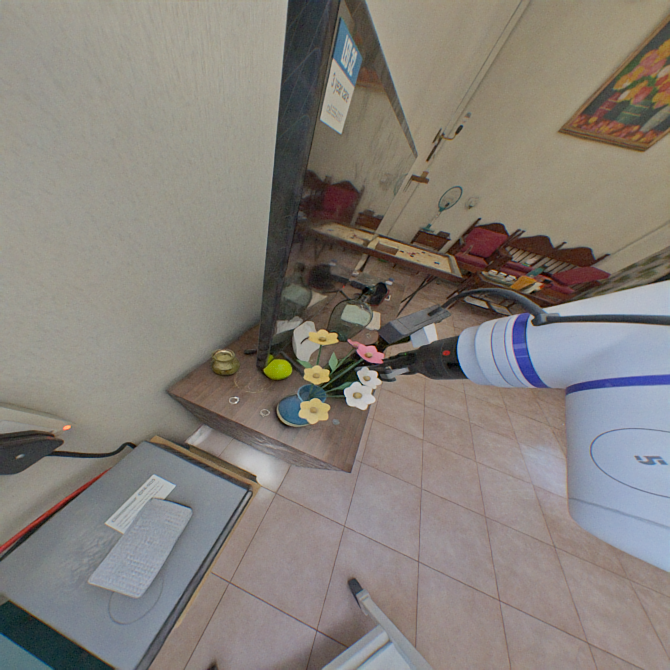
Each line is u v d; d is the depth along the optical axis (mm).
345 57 110
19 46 109
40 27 111
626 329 120
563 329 142
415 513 783
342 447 395
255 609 546
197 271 309
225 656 488
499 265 2427
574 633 633
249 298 505
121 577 245
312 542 665
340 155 168
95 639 223
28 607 229
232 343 540
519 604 656
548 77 1695
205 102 193
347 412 455
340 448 393
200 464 395
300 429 405
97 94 139
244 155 261
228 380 454
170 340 349
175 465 352
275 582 587
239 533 646
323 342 190
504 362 171
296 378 497
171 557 276
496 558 731
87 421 299
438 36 541
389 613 588
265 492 737
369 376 206
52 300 183
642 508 93
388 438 991
